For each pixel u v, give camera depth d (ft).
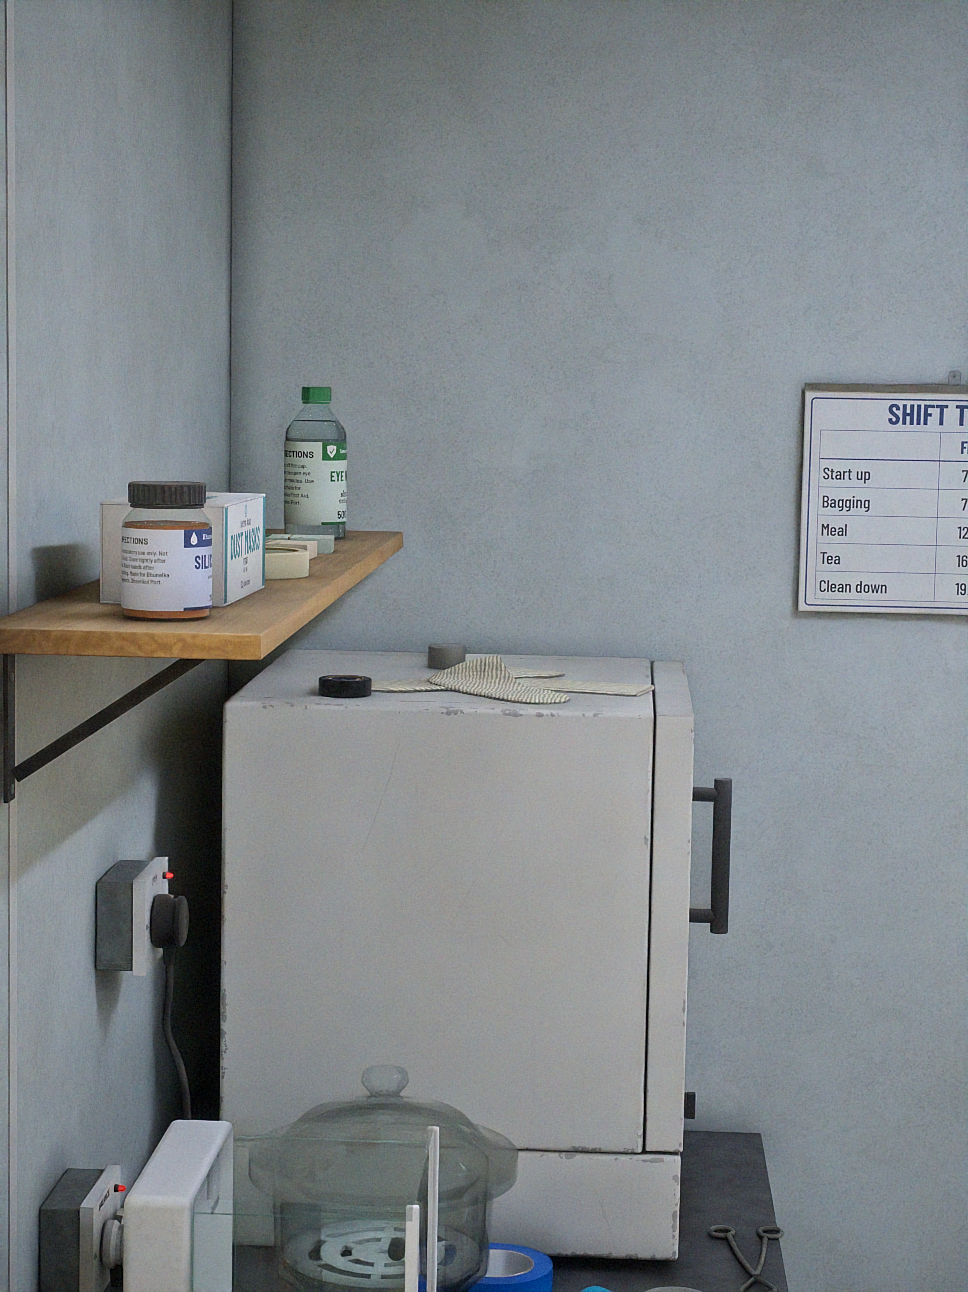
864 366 10.136
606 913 8.640
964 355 10.108
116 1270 7.332
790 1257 10.556
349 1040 8.741
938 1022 10.411
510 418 10.240
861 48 10.001
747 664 10.294
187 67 9.150
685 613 10.286
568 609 10.311
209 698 9.969
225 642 6.218
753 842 10.373
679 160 10.088
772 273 10.116
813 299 10.118
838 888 10.374
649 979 8.671
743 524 10.233
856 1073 10.455
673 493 10.235
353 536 9.775
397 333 10.228
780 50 10.019
